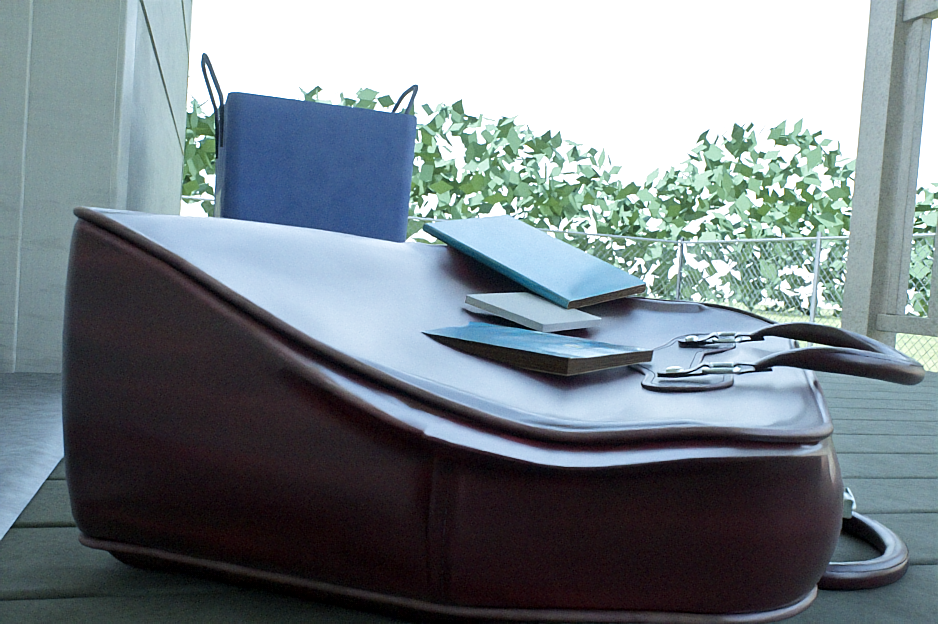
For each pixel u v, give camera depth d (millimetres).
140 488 328
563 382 416
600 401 379
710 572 305
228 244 392
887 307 1970
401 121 1174
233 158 1110
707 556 304
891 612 393
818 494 312
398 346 405
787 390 384
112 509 340
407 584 305
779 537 305
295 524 310
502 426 305
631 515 307
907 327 1904
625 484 304
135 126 1140
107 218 337
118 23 895
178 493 322
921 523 560
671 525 305
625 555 308
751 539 304
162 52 1565
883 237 1985
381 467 303
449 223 734
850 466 738
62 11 879
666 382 423
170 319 326
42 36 875
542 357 425
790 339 564
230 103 1108
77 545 404
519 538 307
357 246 542
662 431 300
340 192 1155
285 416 314
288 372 313
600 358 447
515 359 435
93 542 357
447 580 302
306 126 1133
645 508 306
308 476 309
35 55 874
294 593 351
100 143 897
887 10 1983
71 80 885
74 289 338
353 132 1154
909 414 1125
